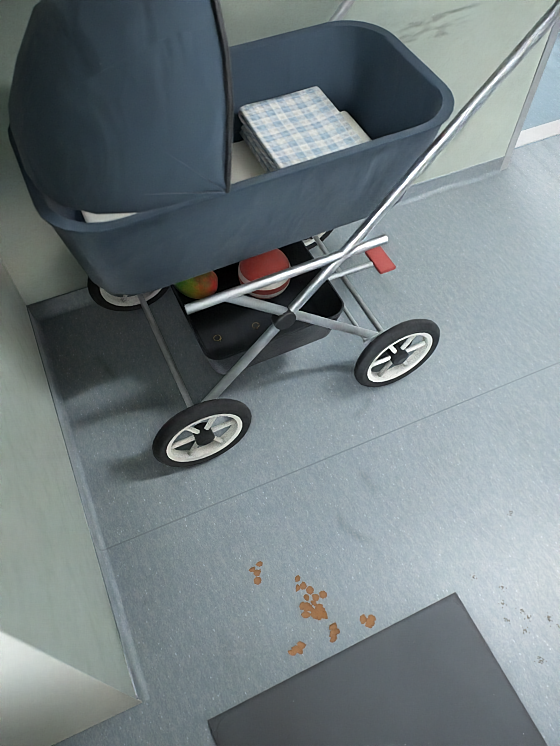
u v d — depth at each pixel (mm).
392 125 1328
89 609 1091
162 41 841
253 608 1377
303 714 1260
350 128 1263
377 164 1143
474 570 1425
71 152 914
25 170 1038
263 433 1614
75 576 1076
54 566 950
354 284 1893
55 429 1462
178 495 1521
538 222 2043
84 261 1083
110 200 964
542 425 1631
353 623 1361
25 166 1020
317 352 1755
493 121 1969
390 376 1663
